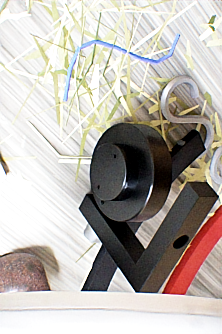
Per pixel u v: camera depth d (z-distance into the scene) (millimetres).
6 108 450
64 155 487
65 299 100
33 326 94
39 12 443
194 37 522
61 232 505
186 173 558
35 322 94
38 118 466
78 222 511
